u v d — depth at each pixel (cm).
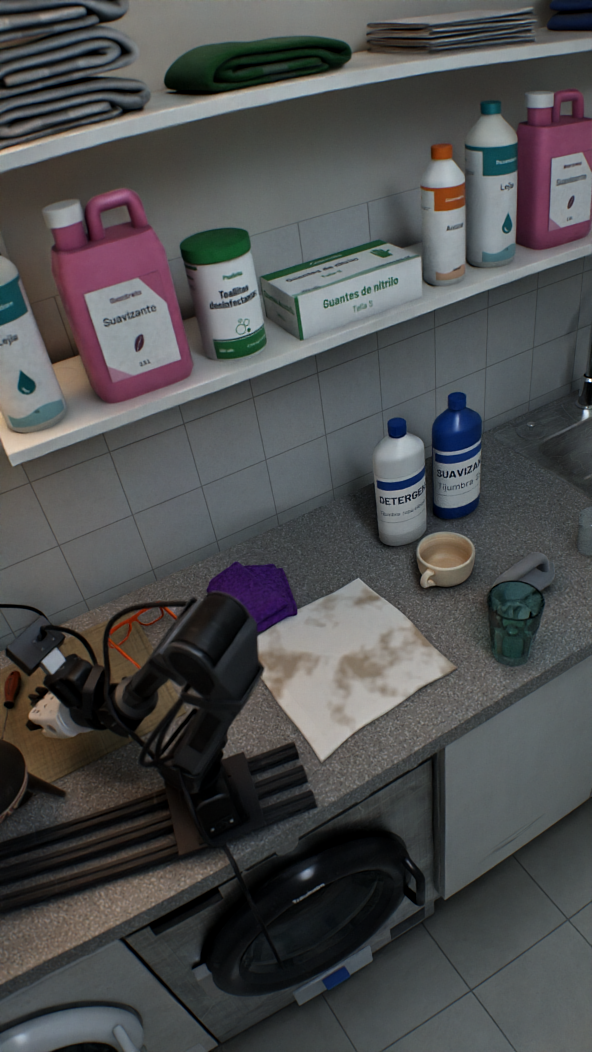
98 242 91.4
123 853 100.2
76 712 97.8
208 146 112.1
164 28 99.1
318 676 120.6
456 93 128.7
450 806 134.6
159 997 124.2
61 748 115.4
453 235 115.7
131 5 95.2
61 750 115.1
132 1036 118.4
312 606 133.4
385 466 131.9
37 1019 106.1
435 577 131.1
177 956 118.8
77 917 93.1
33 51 75.5
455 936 167.8
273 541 150.5
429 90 125.8
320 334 112.2
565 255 127.8
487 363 169.0
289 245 128.1
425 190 112.7
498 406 178.7
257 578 139.2
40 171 101.4
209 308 103.1
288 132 117.4
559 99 117.4
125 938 107.8
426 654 121.4
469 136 114.0
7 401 95.0
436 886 161.6
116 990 115.3
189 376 106.2
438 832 143.3
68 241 89.6
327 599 134.3
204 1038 145.7
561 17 118.1
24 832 104.2
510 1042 146.9
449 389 167.0
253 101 87.1
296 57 91.0
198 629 71.3
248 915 117.4
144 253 93.0
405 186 133.8
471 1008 153.8
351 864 123.0
